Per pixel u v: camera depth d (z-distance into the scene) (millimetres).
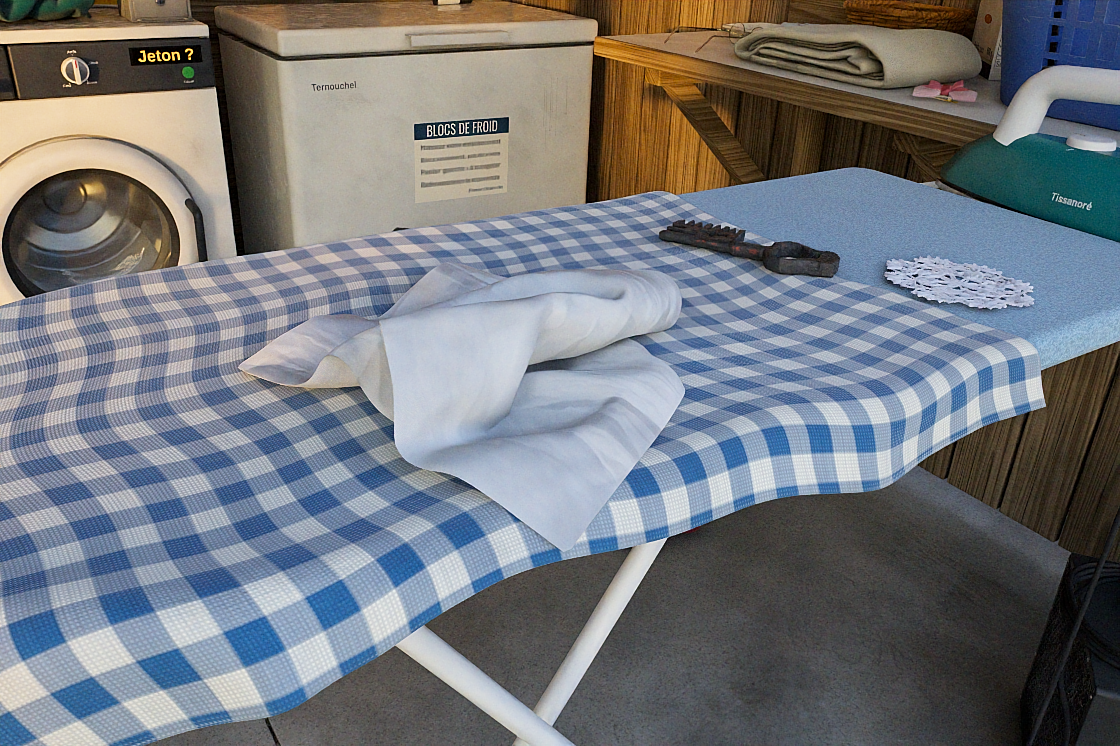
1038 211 877
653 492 434
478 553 388
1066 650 997
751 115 2207
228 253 2174
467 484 427
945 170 993
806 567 1781
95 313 584
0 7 1810
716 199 867
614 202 839
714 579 1739
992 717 1463
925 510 1967
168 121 1989
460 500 412
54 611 339
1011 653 1592
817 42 1419
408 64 2215
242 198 2583
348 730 1394
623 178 2683
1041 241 789
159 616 342
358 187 2270
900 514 1950
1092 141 851
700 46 1621
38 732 338
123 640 338
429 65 2245
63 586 352
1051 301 665
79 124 1899
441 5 2619
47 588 350
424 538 386
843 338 592
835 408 503
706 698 1477
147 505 405
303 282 643
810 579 1750
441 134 2334
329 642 360
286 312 594
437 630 1592
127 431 459
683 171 2455
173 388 500
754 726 1430
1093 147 850
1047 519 1786
